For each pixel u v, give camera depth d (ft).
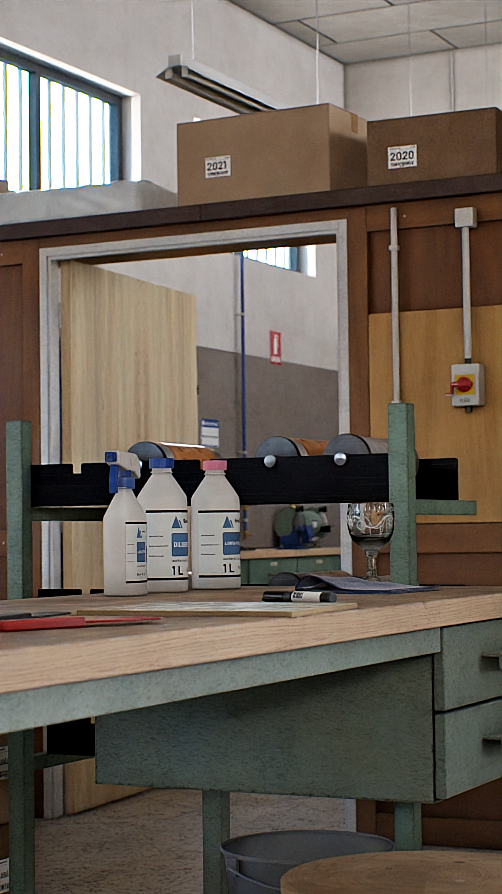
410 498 11.054
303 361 36.998
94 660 5.872
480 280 18.762
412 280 19.103
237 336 34.367
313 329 37.490
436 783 8.864
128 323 22.741
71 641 5.793
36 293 21.149
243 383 34.169
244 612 7.270
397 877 6.576
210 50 33.750
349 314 19.344
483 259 18.755
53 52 28.884
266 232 19.832
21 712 5.604
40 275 21.141
